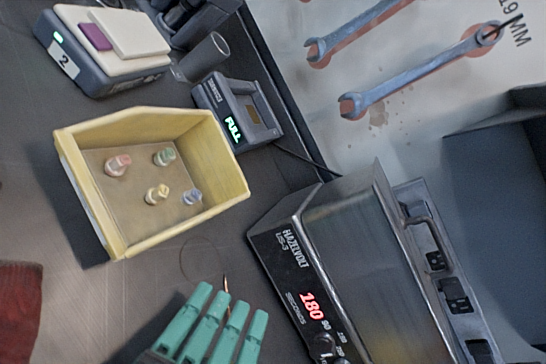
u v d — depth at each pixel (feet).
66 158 0.598
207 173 1.018
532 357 1.521
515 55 1.172
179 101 1.212
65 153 0.597
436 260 1.518
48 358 0.536
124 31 0.845
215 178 1.007
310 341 1.204
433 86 1.326
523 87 1.093
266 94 1.713
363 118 1.503
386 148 1.502
